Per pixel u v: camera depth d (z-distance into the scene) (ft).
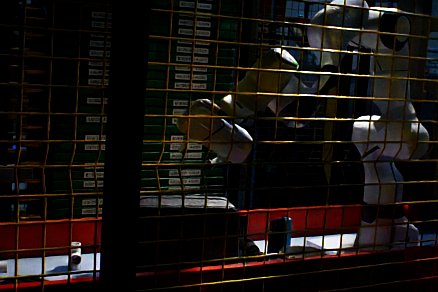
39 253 5.828
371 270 5.464
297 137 16.127
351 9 5.764
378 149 6.516
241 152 5.366
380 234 6.511
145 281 4.719
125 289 4.293
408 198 8.816
